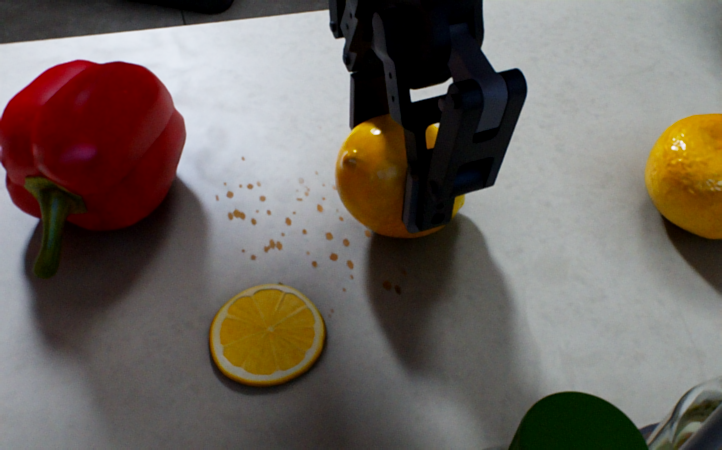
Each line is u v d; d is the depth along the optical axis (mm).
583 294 361
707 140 367
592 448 158
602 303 358
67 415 305
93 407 308
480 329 344
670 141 371
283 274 357
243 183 394
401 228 341
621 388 329
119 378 317
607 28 510
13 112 326
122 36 469
